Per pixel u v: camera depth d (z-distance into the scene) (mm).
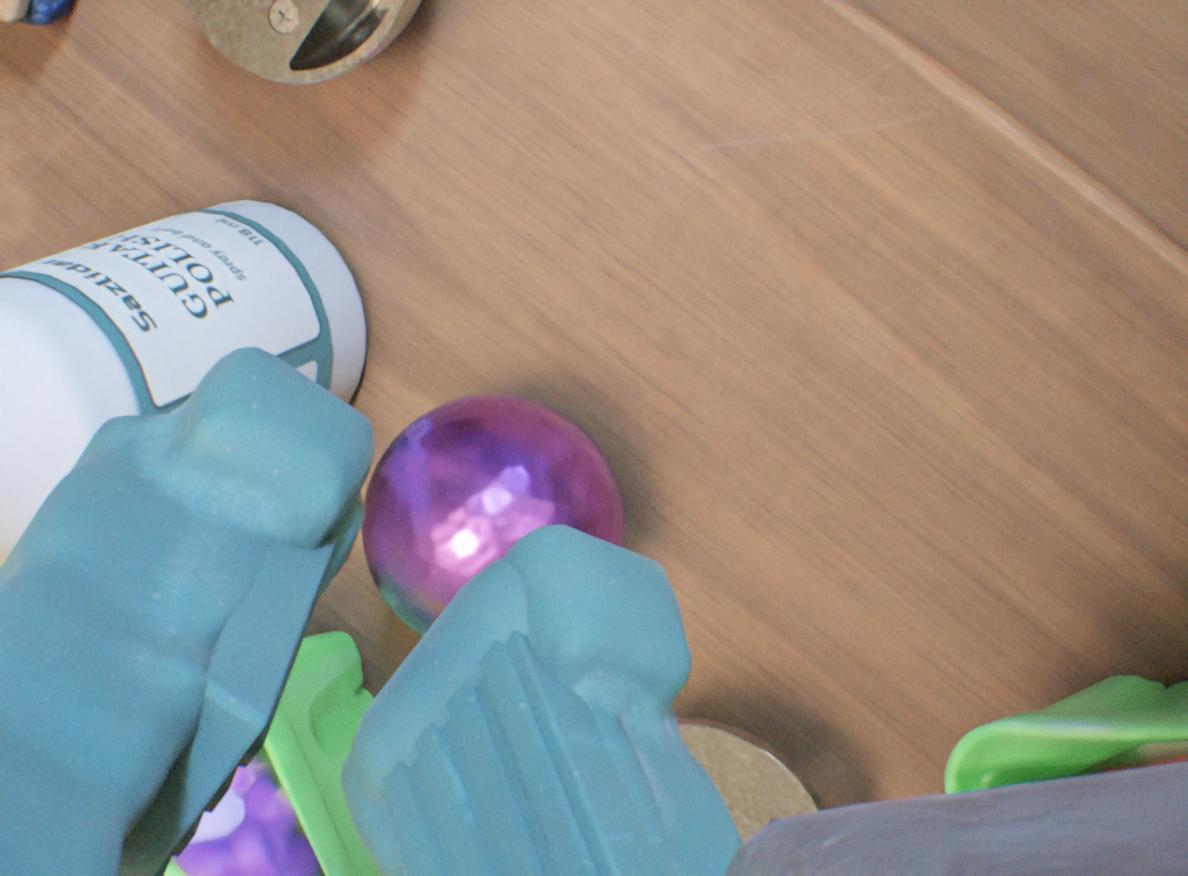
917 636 360
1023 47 397
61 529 159
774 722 375
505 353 377
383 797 194
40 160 406
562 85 359
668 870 172
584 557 188
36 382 310
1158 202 339
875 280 346
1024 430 343
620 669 186
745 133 349
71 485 165
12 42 402
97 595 156
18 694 140
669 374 365
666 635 189
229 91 385
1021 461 345
